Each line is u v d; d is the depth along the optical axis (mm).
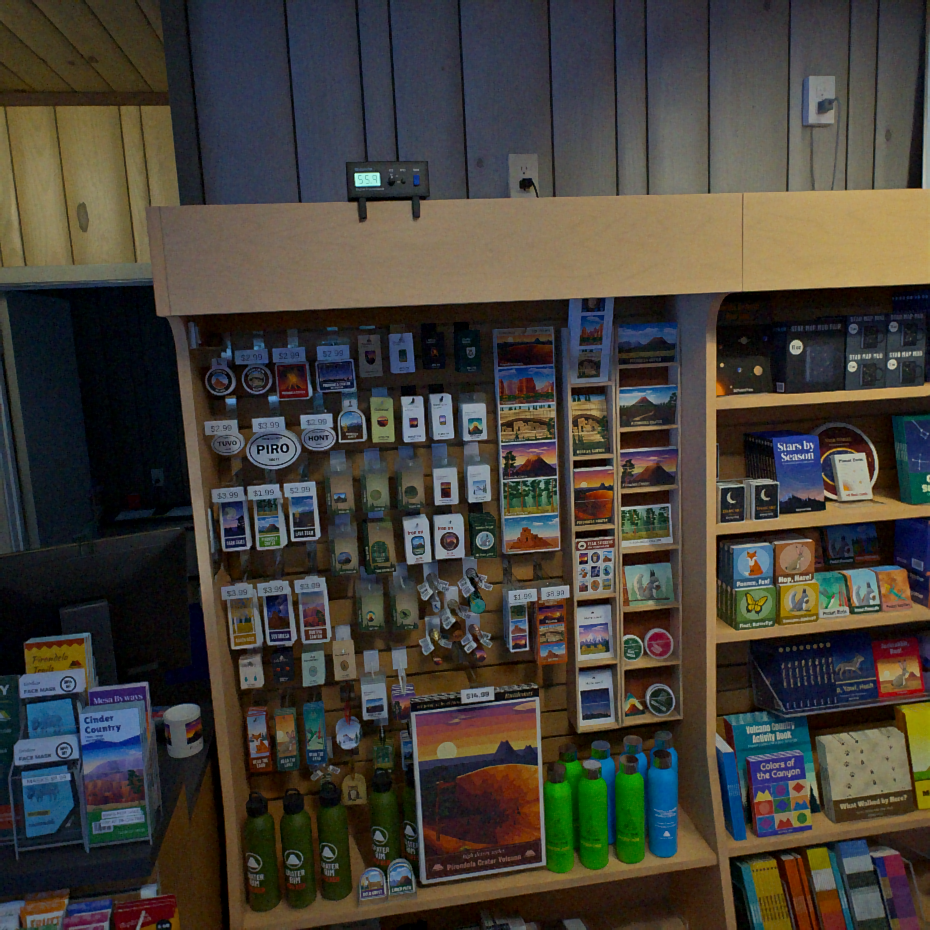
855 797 2089
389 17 1906
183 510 5274
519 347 1974
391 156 1949
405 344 1879
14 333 3155
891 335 1934
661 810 1977
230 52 1858
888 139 2142
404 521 1973
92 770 1341
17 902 1322
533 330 1972
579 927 2067
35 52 2504
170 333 5377
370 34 1900
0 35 2358
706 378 1871
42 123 2915
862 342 1924
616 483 2023
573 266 1635
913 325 1939
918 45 2117
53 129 2923
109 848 1347
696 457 1955
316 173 1927
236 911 1823
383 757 2021
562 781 1934
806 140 2107
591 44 1984
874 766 2107
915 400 2229
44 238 2972
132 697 1394
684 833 2093
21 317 3250
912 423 2049
